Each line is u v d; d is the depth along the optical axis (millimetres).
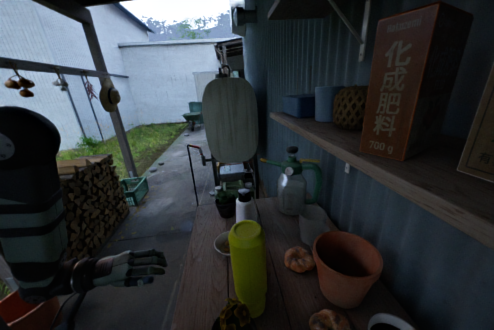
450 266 376
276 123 1552
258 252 380
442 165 227
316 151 896
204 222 825
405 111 229
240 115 1812
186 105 8849
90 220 1764
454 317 371
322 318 435
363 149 281
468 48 308
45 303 1144
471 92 319
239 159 1969
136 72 8167
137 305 1334
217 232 762
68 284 380
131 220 2245
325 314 444
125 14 8582
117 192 2145
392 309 470
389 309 470
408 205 461
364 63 539
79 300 390
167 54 8075
